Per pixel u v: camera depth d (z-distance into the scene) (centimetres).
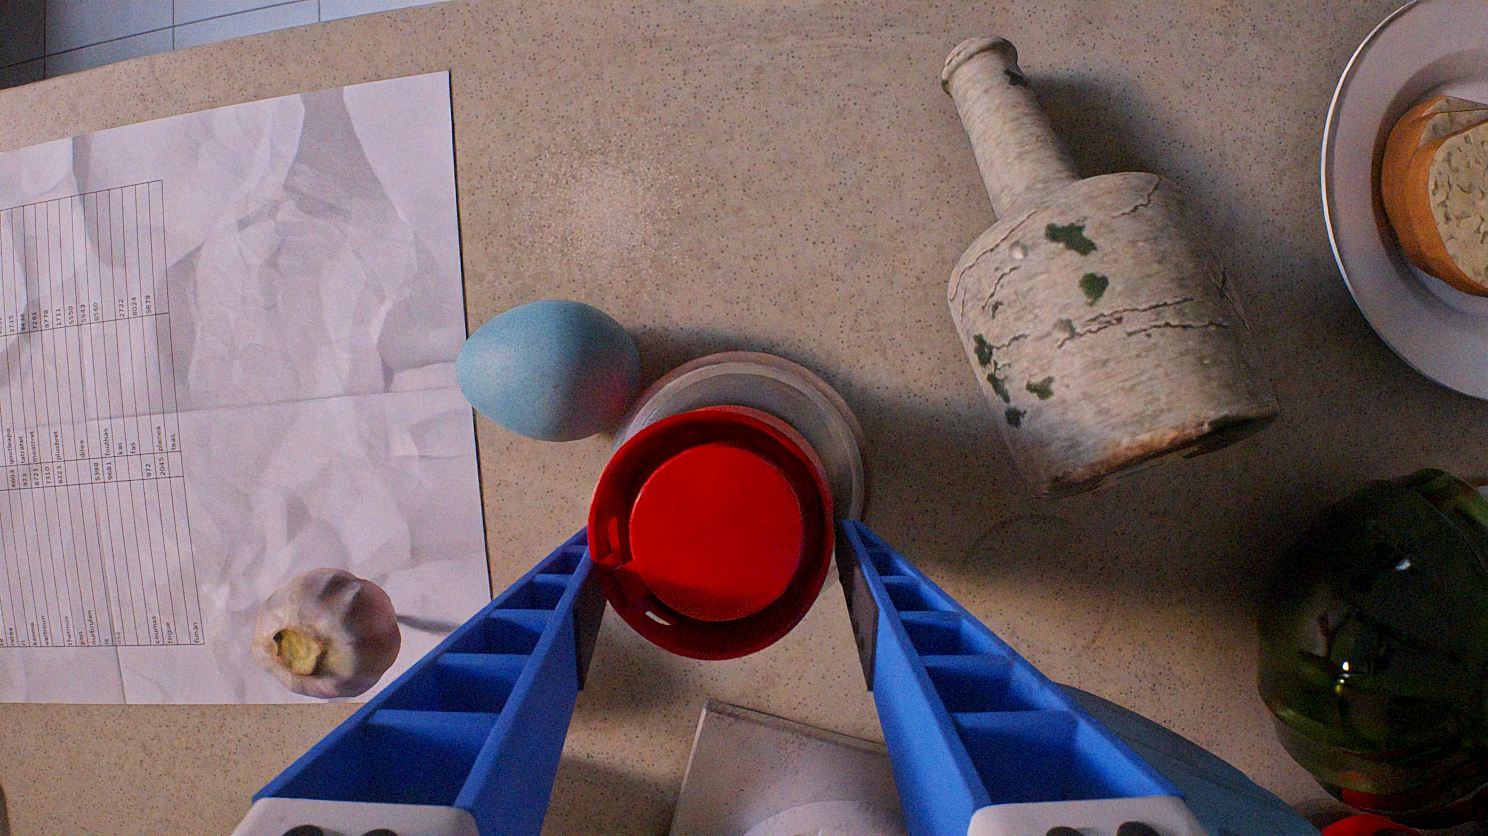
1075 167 28.0
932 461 33.5
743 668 34.3
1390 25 30.1
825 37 32.8
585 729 34.7
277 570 34.9
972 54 29.6
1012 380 25.5
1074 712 9.2
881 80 32.8
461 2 33.4
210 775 35.6
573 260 33.7
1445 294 31.8
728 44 33.0
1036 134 28.1
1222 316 22.9
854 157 33.0
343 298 34.1
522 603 12.9
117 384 34.8
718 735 33.3
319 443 34.5
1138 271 22.9
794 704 34.3
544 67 33.4
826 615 34.0
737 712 33.6
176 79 34.0
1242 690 33.4
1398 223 30.0
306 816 7.0
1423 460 32.6
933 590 13.0
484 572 34.4
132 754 35.8
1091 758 8.8
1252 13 32.0
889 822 31.9
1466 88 31.3
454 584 34.5
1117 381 22.8
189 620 35.2
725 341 33.6
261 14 123.9
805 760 33.2
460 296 33.9
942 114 32.8
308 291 34.2
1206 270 23.3
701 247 33.5
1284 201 32.4
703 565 14.0
